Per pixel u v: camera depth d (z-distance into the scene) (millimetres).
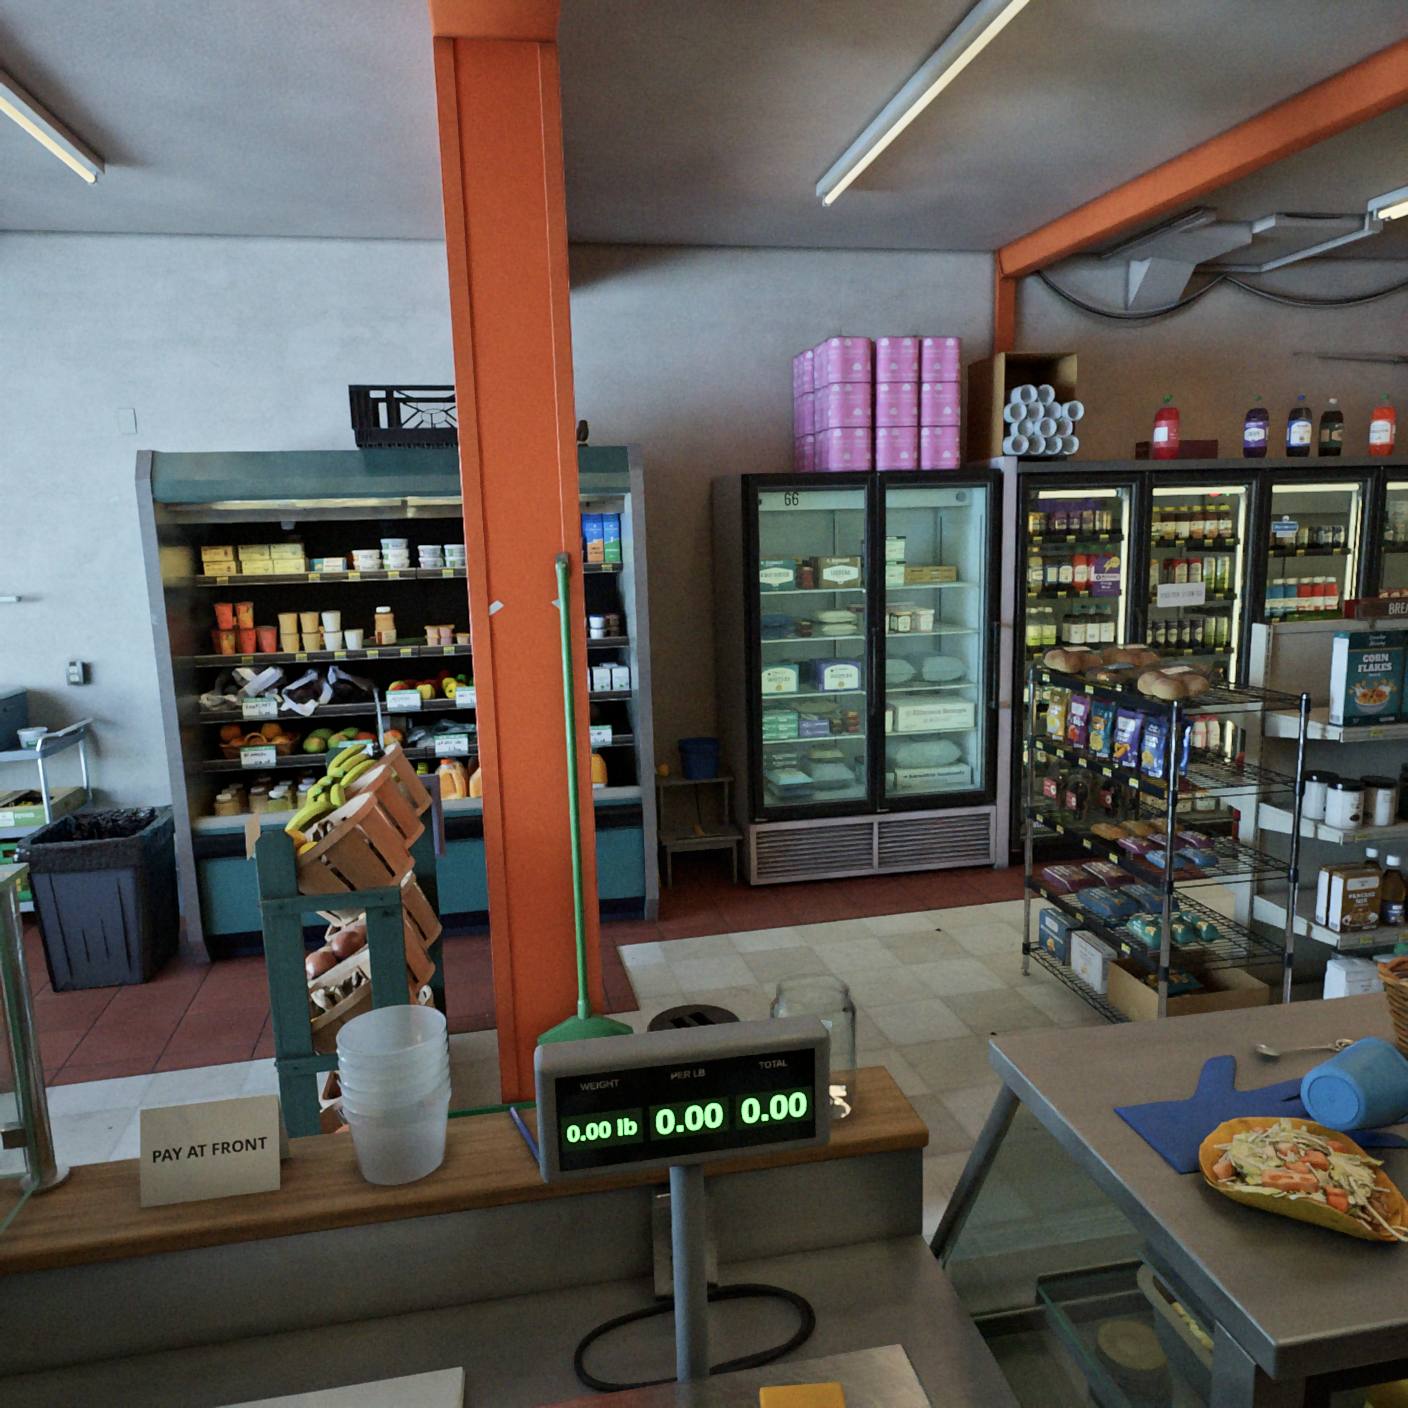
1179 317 5801
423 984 3004
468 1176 1156
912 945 4425
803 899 4972
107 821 4531
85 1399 1059
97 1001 4083
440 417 5181
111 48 3002
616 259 5213
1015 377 5360
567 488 2563
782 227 4994
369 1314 1153
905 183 4392
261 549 4525
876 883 5163
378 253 5012
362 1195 1129
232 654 4460
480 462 2519
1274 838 3538
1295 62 3315
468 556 2547
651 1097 835
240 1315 1126
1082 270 5658
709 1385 867
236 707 4502
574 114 3564
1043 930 4018
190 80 3224
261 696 4537
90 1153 3089
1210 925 3356
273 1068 3550
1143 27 3045
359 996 2587
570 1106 824
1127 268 5702
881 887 5105
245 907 4350
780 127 3732
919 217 4893
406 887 3274
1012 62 3253
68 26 2868
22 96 3240
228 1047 3685
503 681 2613
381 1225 1139
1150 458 5604
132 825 4553
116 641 5076
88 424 4904
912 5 2875
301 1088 2555
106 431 4922
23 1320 1084
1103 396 5795
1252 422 5319
